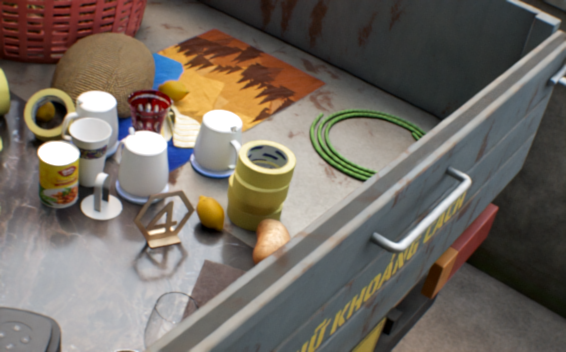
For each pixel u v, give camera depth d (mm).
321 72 2098
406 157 1137
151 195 1381
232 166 1631
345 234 973
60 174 1428
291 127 1851
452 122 1246
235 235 1507
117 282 1346
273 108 1903
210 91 1916
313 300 1014
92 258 1381
